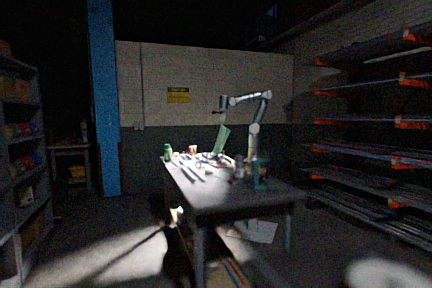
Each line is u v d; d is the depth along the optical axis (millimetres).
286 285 740
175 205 3782
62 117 12871
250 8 6722
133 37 10639
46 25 9149
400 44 2552
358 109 3627
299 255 896
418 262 849
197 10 7925
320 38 4329
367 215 2990
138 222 3193
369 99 3497
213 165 2414
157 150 4387
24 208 2377
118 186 4133
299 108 4973
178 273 2162
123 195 4176
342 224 3094
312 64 3569
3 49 2345
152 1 6731
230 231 2904
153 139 4340
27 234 2382
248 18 6948
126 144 4203
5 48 2387
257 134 2746
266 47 6045
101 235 2855
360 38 3582
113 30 3831
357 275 645
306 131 4808
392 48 2758
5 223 1933
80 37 5693
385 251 918
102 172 4023
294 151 5203
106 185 4069
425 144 2854
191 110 4496
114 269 2224
